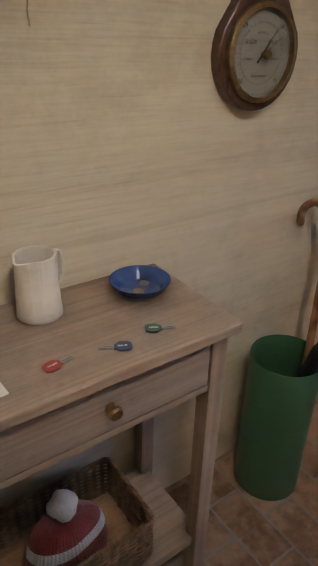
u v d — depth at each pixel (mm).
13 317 873
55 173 879
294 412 1317
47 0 757
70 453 784
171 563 1297
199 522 1127
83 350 795
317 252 1491
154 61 908
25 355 776
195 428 1018
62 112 842
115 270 992
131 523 1171
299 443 1392
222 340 901
